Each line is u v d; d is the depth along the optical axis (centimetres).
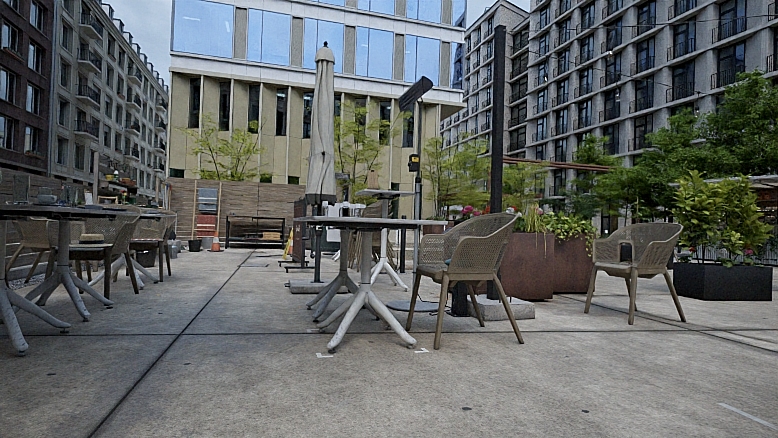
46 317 246.8
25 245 395.2
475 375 206.4
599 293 505.3
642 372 219.6
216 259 775.9
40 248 410.2
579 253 490.9
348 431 146.0
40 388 173.2
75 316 299.1
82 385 177.7
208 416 153.6
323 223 246.1
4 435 135.6
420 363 221.8
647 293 519.8
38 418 147.6
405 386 189.0
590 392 189.5
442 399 176.1
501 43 358.3
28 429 139.9
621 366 228.4
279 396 173.4
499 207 357.4
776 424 163.2
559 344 268.9
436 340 248.4
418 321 320.9
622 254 981.9
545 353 247.9
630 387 197.4
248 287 458.3
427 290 481.6
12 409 153.7
